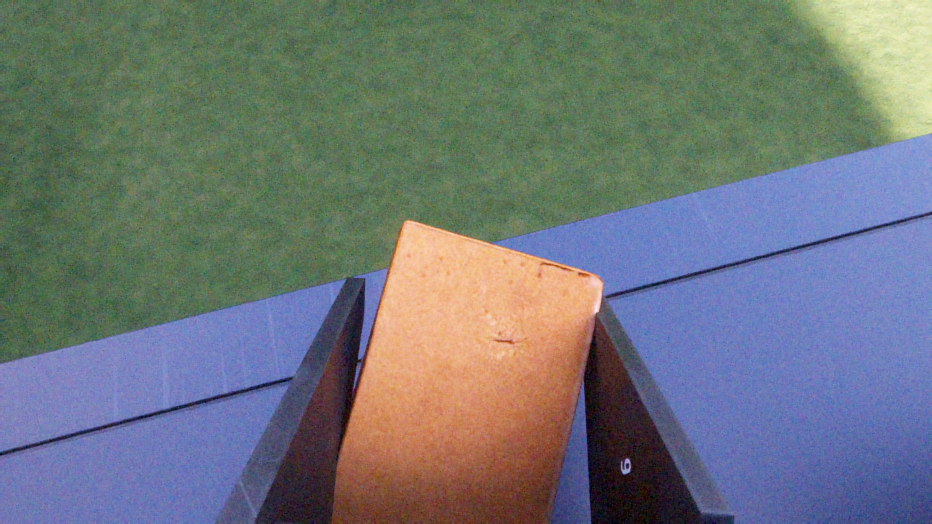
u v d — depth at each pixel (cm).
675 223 20.1
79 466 17.2
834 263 19.1
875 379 17.6
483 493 12.5
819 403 17.4
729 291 18.8
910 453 16.8
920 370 17.7
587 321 13.2
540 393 12.9
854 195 20.4
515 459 12.7
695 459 8.4
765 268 19.1
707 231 20.0
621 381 11.0
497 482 12.5
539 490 12.7
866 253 19.2
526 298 13.0
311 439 9.4
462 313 12.7
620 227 20.1
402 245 12.6
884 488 16.4
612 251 19.8
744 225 20.0
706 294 18.8
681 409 17.4
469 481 12.4
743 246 19.7
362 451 12.1
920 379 17.6
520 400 12.8
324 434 10.4
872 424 17.1
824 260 19.2
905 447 16.9
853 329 18.2
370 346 12.3
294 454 8.3
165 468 17.2
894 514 16.2
